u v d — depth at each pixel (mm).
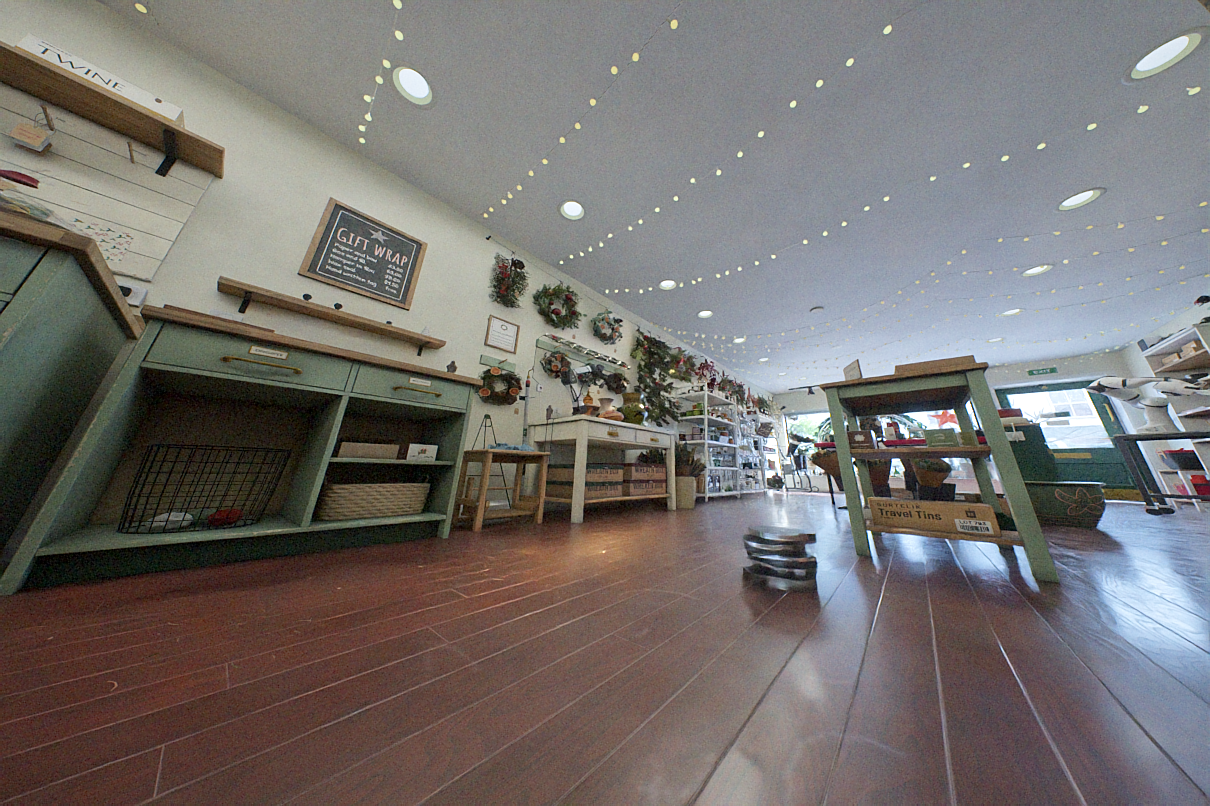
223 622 562
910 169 1793
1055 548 1279
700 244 2409
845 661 476
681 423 3782
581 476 1785
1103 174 1804
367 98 1347
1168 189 1890
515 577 824
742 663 467
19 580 672
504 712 365
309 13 1216
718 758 310
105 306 866
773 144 1670
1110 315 3345
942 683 429
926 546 1276
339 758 303
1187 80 1375
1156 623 621
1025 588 806
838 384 1279
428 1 1180
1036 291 2940
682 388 3967
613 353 3081
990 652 507
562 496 1908
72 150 1080
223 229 1320
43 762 294
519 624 573
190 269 1235
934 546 1278
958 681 434
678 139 1653
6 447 710
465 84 1432
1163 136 1600
